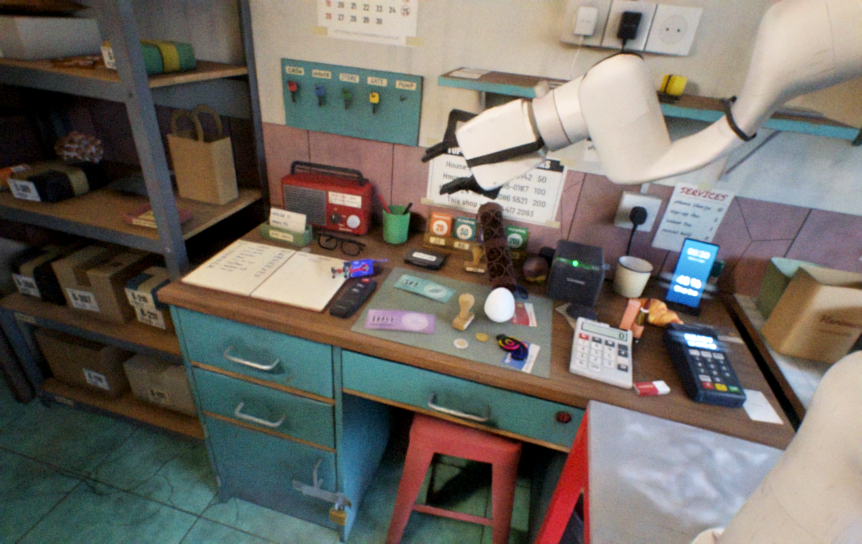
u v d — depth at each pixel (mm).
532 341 881
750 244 1074
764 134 958
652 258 1153
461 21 1003
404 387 885
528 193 1150
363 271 1007
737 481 603
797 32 364
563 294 1007
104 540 1206
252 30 1134
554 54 987
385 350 830
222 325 936
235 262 1028
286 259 1061
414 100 1101
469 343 859
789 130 754
